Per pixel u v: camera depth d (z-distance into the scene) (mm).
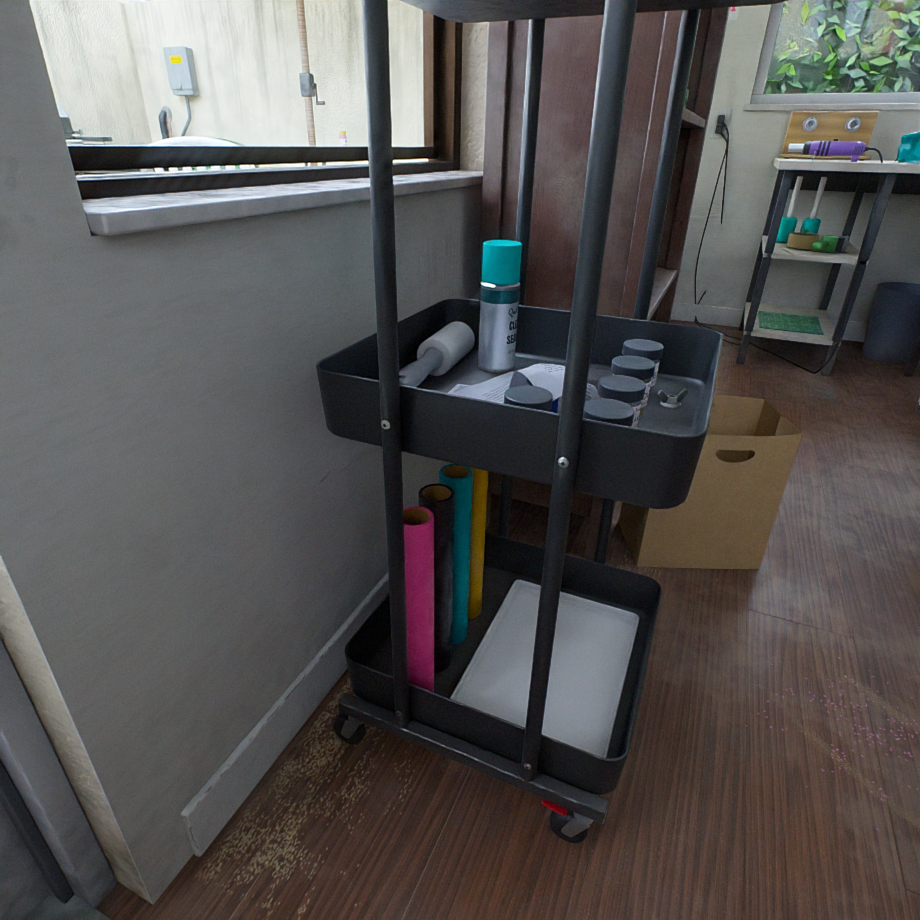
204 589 654
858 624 1108
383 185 480
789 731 902
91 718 551
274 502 737
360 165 937
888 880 720
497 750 769
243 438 661
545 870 724
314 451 793
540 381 630
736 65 2502
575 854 741
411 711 810
